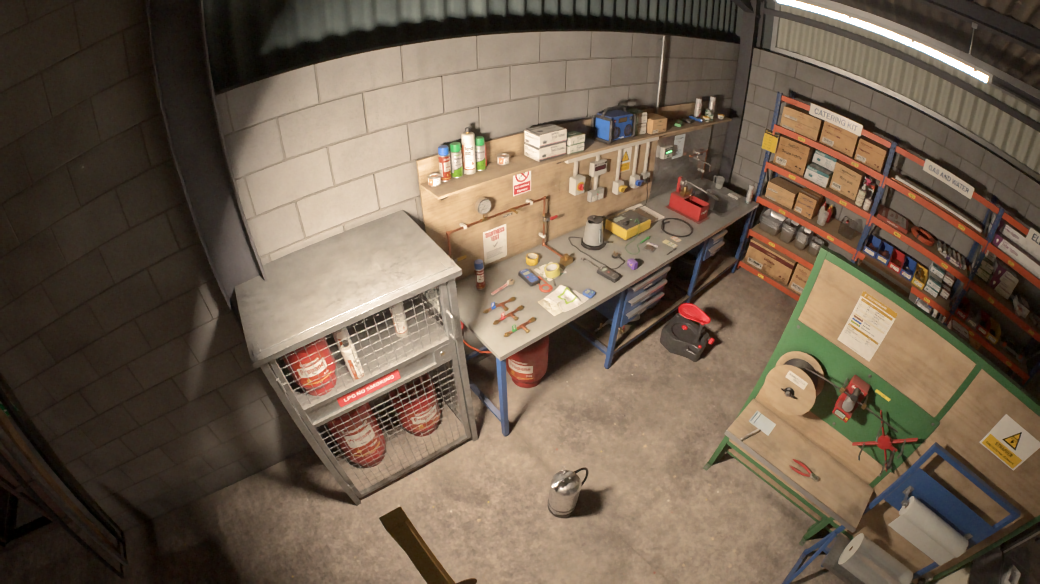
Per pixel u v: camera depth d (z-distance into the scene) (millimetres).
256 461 2401
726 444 2521
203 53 1161
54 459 1159
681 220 3535
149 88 1101
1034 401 694
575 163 2987
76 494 1241
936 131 2328
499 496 2511
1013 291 1958
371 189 2146
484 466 2692
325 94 1717
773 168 3670
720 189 4134
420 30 2040
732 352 3508
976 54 1567
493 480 2607
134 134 1142
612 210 3580
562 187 3052
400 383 2118
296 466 2548
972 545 861
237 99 1437
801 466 1748
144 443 1696
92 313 1256
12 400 897
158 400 1708
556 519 2378
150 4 864
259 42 1519
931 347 1167
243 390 2125
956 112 2157
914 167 2682
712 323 3818
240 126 1510
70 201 998
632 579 2016
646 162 3527
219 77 1482
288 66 1695
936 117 2361
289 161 1765
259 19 1446
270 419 2352
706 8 3456
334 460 2061
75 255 1100
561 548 2213
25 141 706
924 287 2702
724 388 3188
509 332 2440
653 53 2960
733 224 4862
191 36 1081
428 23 2078
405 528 768
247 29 1462
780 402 1802
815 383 1692
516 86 2388
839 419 1675
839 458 1716
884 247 3125
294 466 2546
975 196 1928
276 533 2095
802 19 3105
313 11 1608
